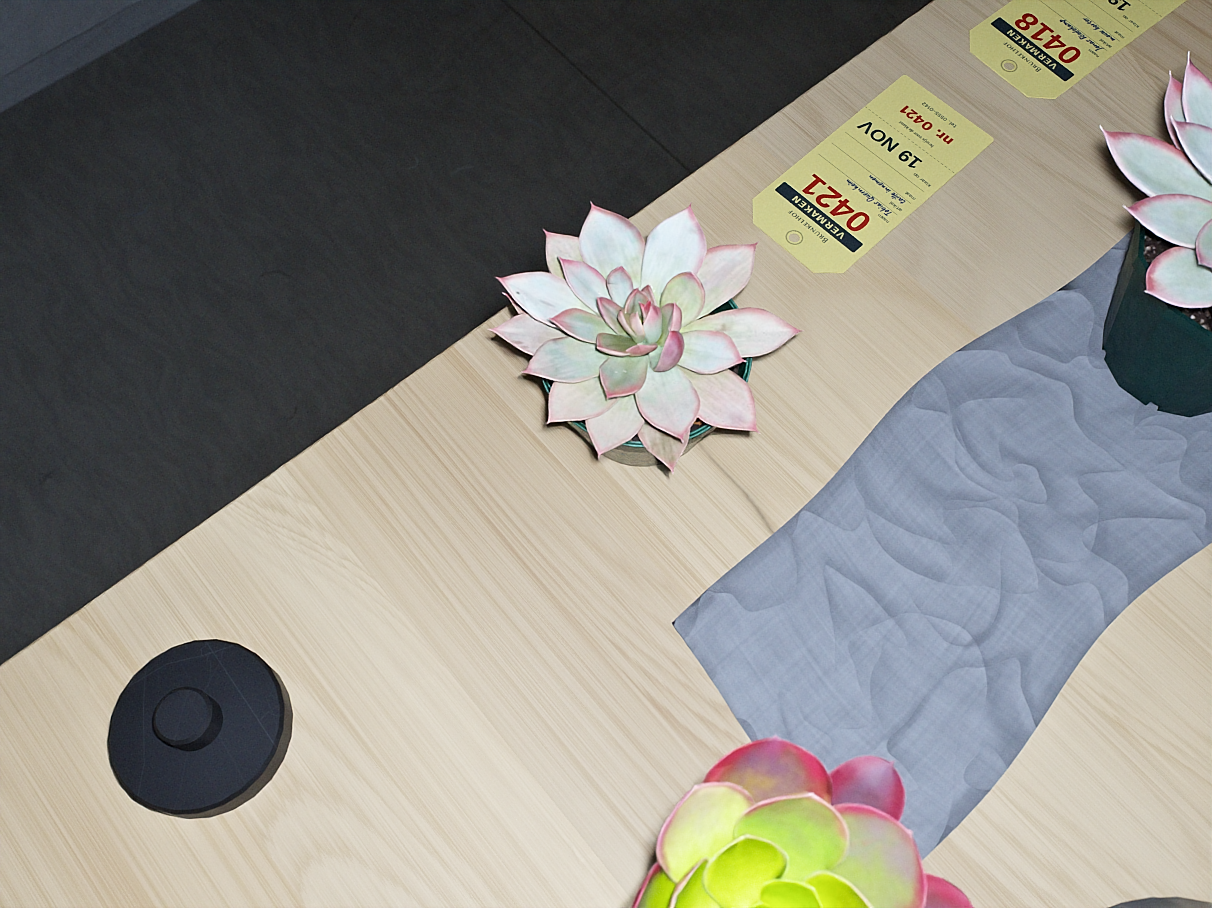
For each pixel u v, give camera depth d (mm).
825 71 1770
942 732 461
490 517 502
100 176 1694
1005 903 436
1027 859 442
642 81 1765
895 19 1813
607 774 456
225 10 1828
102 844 447
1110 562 489
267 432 1519
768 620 480
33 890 440
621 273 449
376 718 466
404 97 1754
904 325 541
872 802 365
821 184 575
